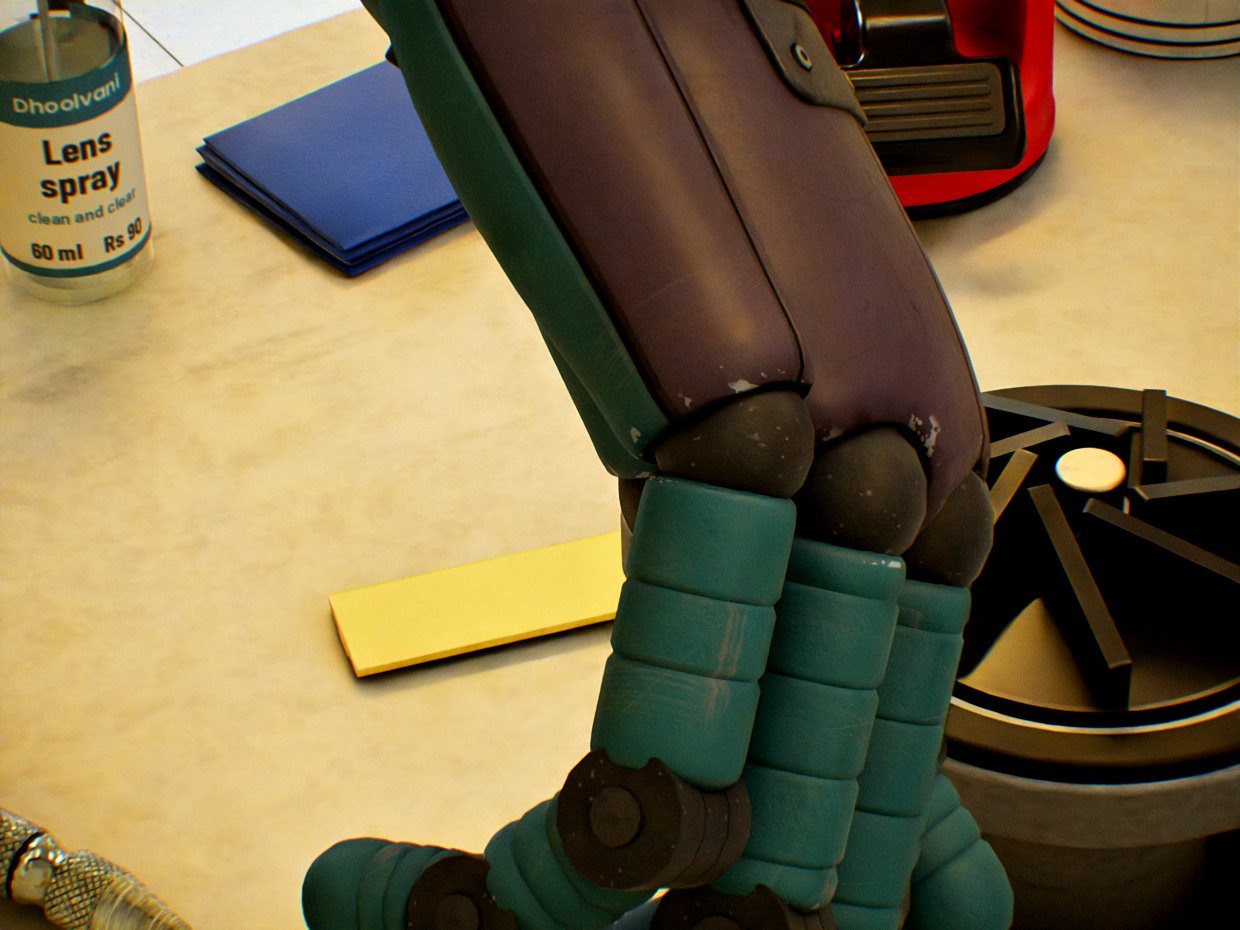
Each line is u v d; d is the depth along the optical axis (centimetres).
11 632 69.3
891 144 77.0
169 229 80.3
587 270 33.1
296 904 63.2
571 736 66.5
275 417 74.6
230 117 84.0
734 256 33.2
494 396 75.0
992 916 40.6
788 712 34.4
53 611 69.8
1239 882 61.1
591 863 33.1
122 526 71.8
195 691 67.8
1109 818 50.5
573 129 33.3
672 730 32.9
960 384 36.2
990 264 78.3
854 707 34.6
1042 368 75.3
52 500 72.6
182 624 69.4
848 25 79.7
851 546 34.4
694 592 32.9
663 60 34.1
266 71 85.6
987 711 51.2
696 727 32.9
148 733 66.9
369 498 72.4
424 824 64.7
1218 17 84.0
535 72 33.4
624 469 40.1
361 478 72.9
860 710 34.7
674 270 32.9
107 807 65.3
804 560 34.4
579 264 33.2
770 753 34.4
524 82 33.4
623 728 33.0
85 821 65.0
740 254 33.3
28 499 72.6
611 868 33.0
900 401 34.7
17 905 63.4
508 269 34.0
